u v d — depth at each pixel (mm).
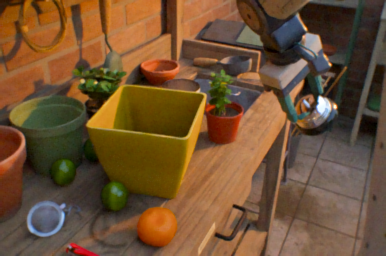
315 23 2807
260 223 1617
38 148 778
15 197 705
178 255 652
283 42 601
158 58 1369
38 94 958
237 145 955
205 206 760
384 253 237
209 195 789
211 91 926
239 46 1575
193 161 891
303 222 1983
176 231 700
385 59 2290
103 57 1152
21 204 743
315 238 1889
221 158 904
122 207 724
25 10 765
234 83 1317
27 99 931
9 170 651
